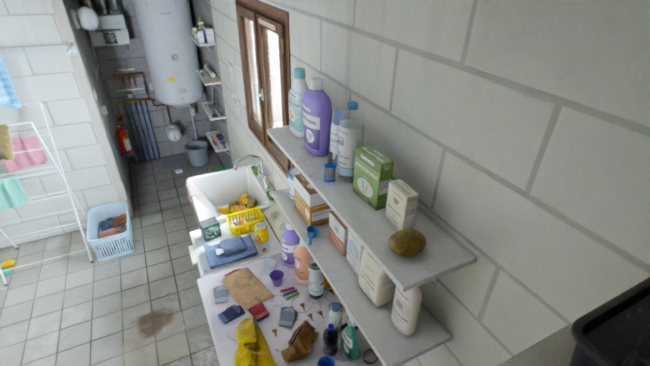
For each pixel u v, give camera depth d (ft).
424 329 3.802
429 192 3.565
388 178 3.544
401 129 3.739
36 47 9.019
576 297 2.434
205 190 9.280
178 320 8.944
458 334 3.663
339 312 5.134
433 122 3.288
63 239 11.303
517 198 2.673
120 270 10.286
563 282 2.494
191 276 10.145
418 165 3.623
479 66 2.708
